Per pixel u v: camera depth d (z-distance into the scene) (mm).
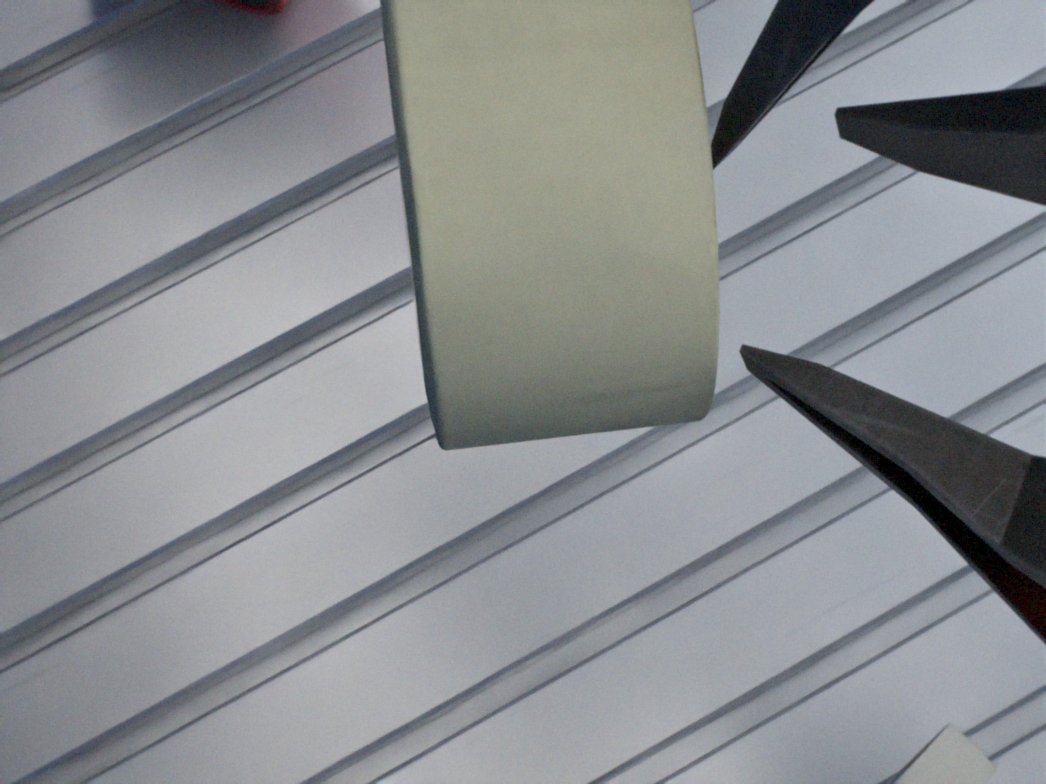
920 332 681
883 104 396
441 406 385
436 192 362
